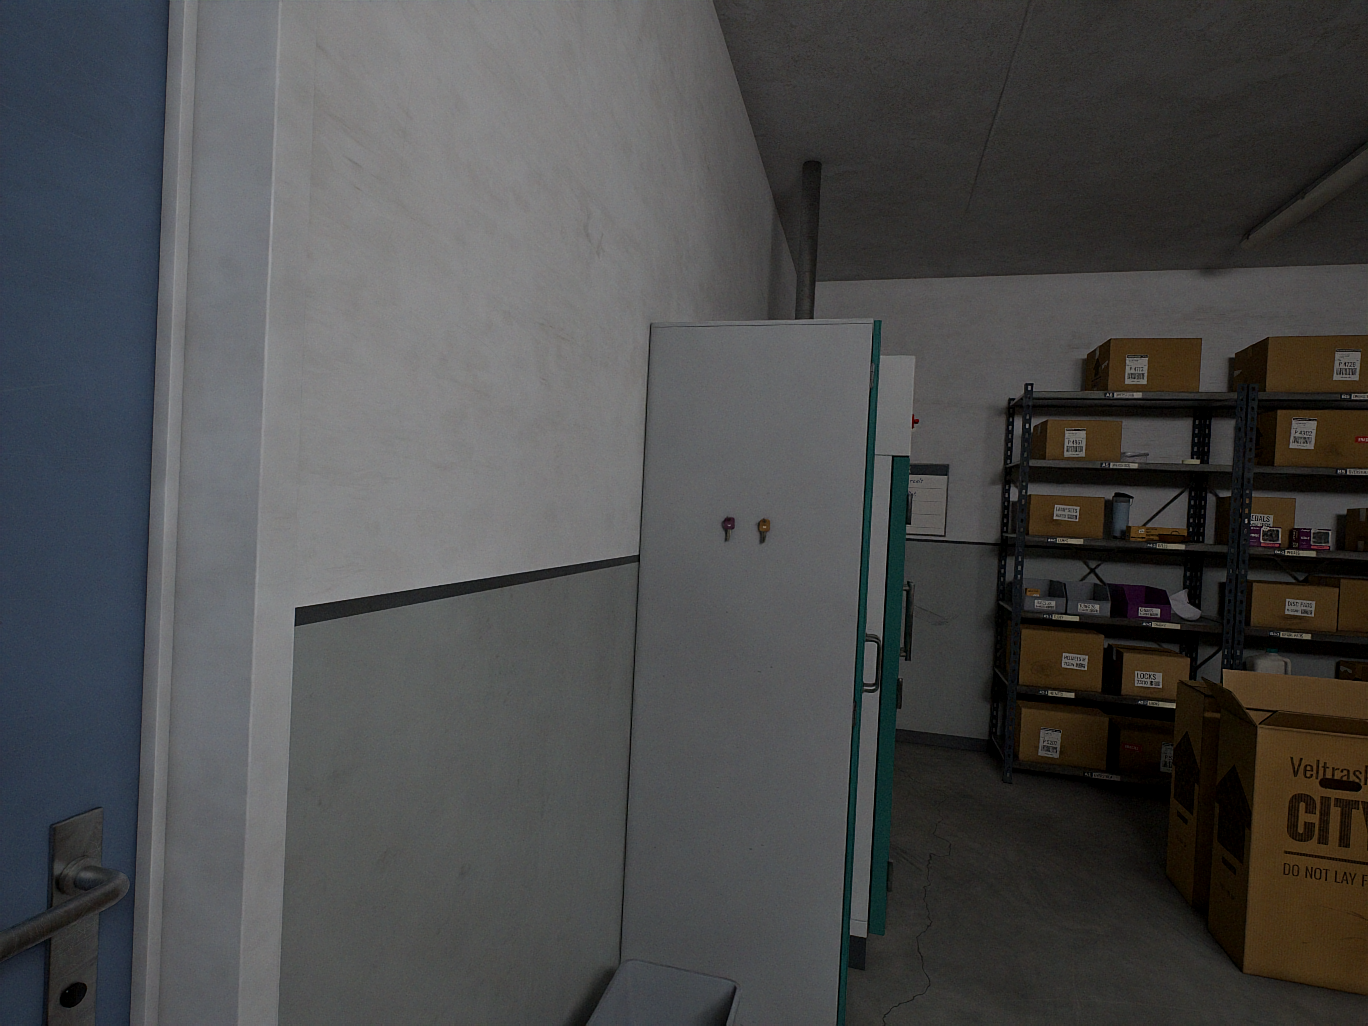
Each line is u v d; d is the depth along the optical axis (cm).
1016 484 430.9
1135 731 375.7
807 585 160.4
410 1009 90.5
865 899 220.2
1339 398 348.8
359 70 73.7
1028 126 270.4
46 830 58.7
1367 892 219.8
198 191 65.6
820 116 270.5
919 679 446.3
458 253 92.4
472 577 99.6
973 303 438.3
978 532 437.6
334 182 71.1
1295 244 366.9
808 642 160.4
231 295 64.7
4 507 54.7
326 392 71.5
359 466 76.6
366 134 75.1
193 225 65.8
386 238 78.9
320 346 70.4
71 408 58.9
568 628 132.5
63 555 58.9
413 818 89.1
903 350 448.7
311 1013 73.8
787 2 211.1
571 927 141.4
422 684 89.5
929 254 405.2
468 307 95.2
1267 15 206.9
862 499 157.4
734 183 254.9
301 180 66.6
